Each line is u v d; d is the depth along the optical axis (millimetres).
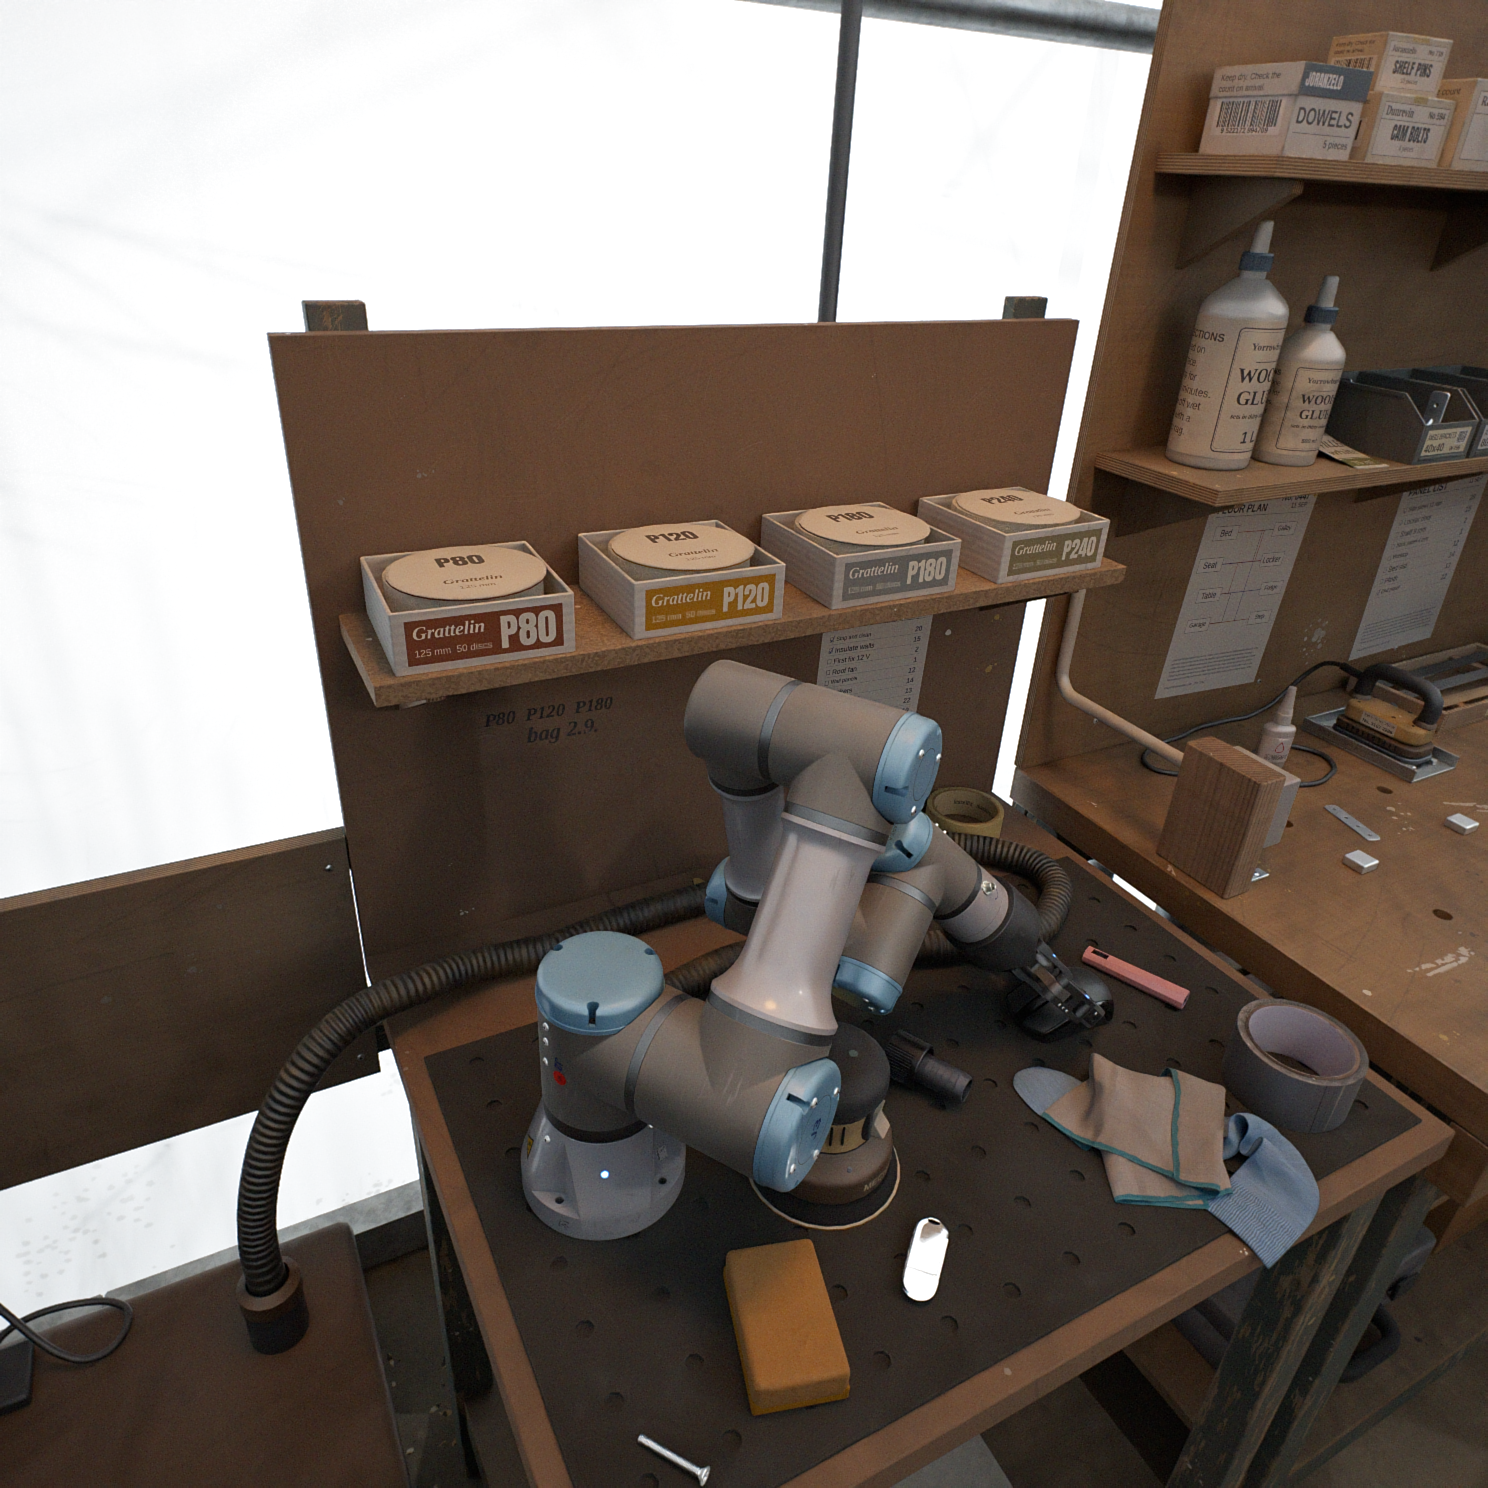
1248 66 996
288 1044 1050
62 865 1246
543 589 859
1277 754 1405
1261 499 1112
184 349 1078
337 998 1053
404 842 1010
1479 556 1705
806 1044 677
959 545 985
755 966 692
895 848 849
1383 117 1019
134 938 926
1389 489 1434
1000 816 1269
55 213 982
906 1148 867
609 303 1257
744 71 1214
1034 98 1402
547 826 1081
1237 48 1054
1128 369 1174
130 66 961
